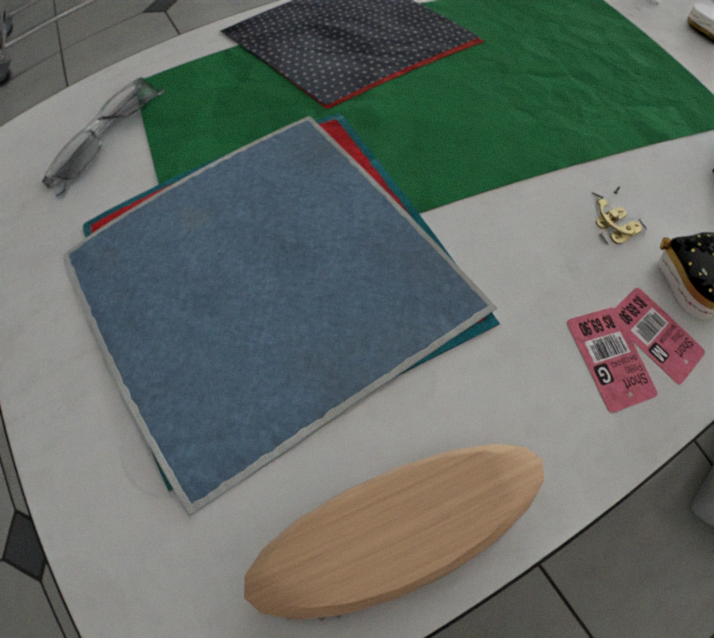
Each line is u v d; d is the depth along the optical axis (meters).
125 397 0.330
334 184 0.419
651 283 0.414
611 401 0.366
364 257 0.393
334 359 0.358
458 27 0.538
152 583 0.286
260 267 0.381
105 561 0.287
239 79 0.475
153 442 0.320
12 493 0.867
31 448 0.309
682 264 0.391
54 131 0.435
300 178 0.419
